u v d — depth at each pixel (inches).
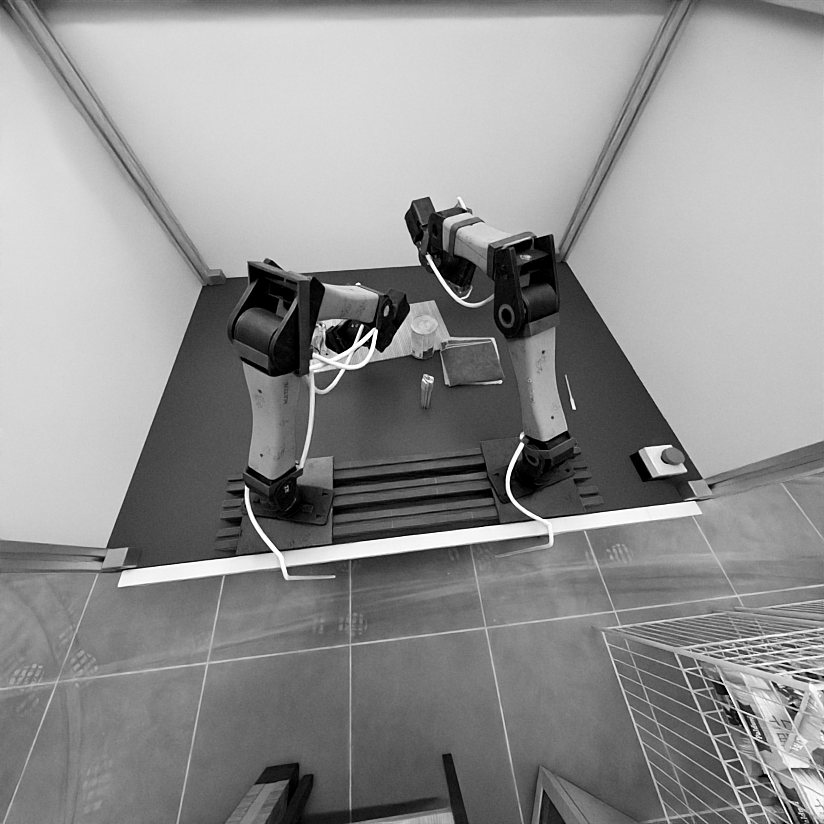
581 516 25.18
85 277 24.11
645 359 31.57
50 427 20.62
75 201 23.90
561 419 19.79
